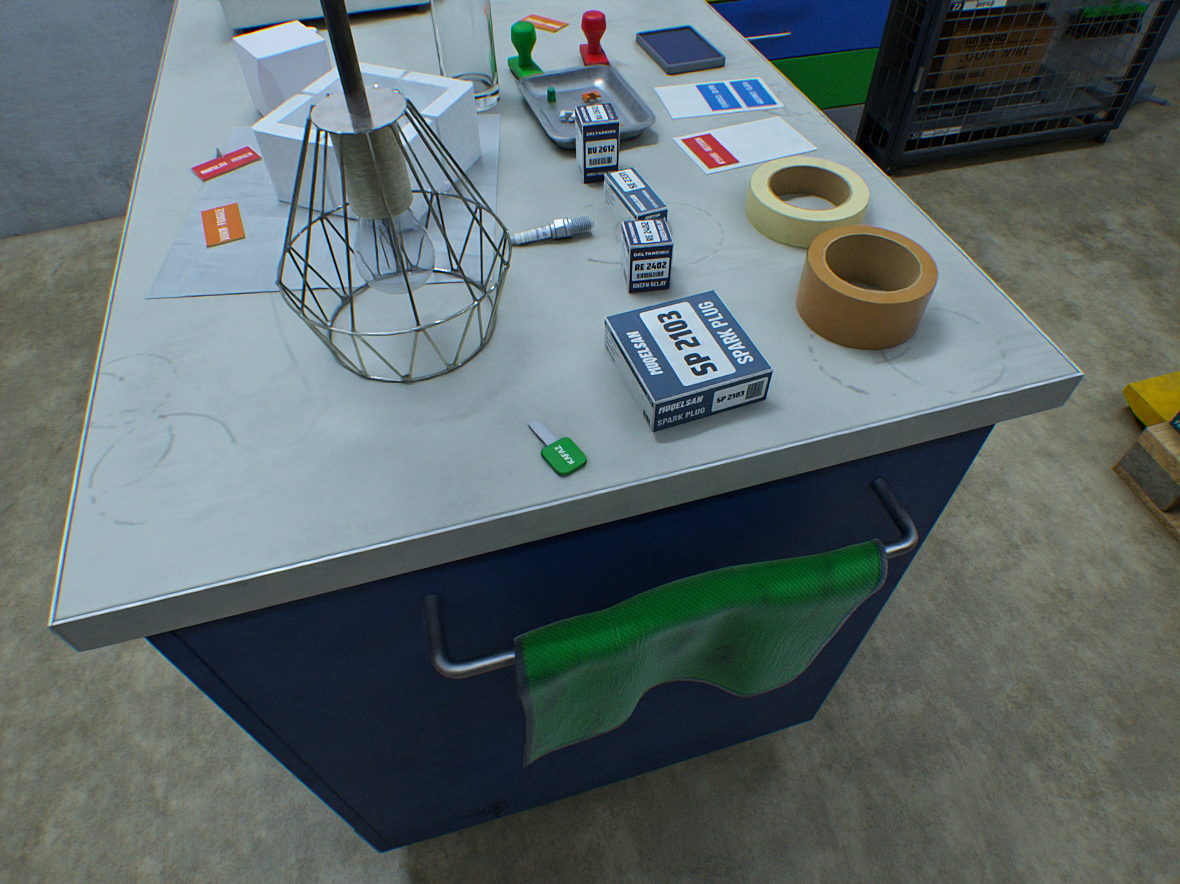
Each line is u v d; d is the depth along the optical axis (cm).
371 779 85.3
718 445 53.7
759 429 54.6
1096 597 144.8
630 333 56.5
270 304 64.1
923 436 57.9
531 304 63.7
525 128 83.1
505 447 53.7
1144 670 135.0
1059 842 116.8
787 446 53.5
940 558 150.9
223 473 52.3
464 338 56.0
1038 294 204.3
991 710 130.9
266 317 63.0
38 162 212.8
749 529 65.9
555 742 67.6
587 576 63.8
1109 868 114.1
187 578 47.0
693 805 121.6
